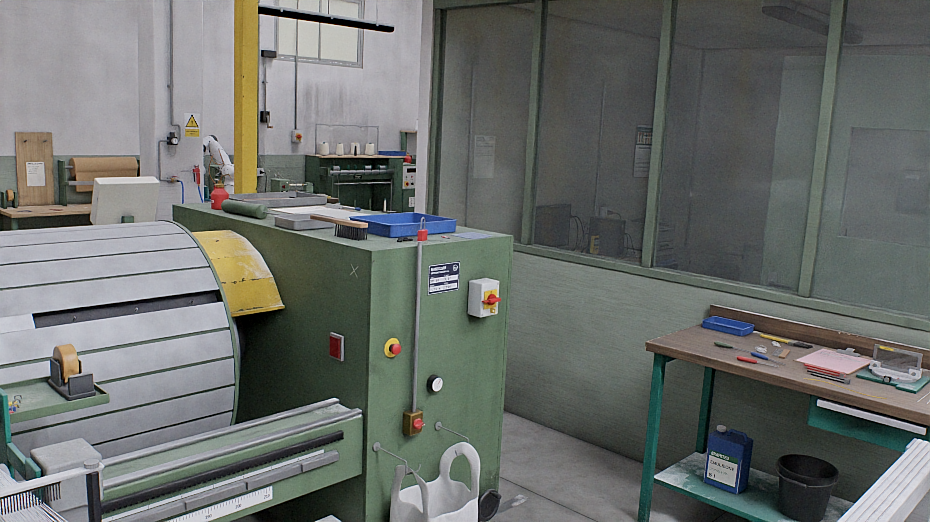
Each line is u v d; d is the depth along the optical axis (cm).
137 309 252.6
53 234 259.7
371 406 263.6
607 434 418.4
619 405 411.1
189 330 260.0
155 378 250.1
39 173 658.2
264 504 240.0
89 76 676.8
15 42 629.2
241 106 397.2
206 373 263.3
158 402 252.6
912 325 305.8
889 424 260.2
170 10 561.9
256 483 234.4
